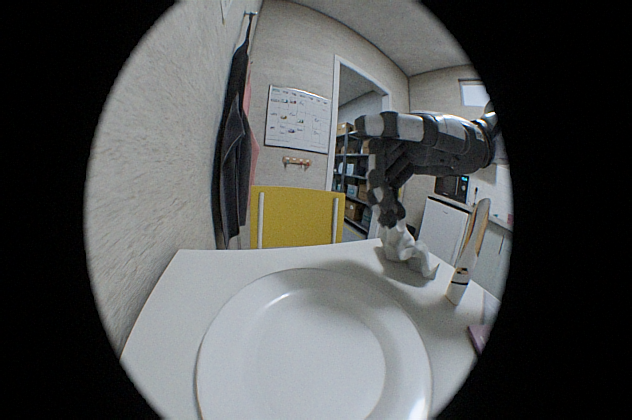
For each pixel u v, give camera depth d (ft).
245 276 0.602
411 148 0.500
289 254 0.822
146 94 0.252
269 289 0.480
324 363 0.291
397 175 0.656
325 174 4.929
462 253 0.394
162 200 0.519
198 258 0.637
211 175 1.452
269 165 4.258
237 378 0.204
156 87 0.297
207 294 0.457
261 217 1.736
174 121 0.532
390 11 1.923
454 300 0.382
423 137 0.345
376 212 0.533
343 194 1.922
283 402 0.195
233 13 0.798
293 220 1.908
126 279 0.229
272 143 4.078
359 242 1.055
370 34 3.476
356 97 9.739
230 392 0.170
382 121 0.402
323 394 0.215
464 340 0.203
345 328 0.394
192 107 0.717
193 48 0.459
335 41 3.624
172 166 0.597
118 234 0.214
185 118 0.655
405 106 5.425
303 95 3.942
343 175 10.146
